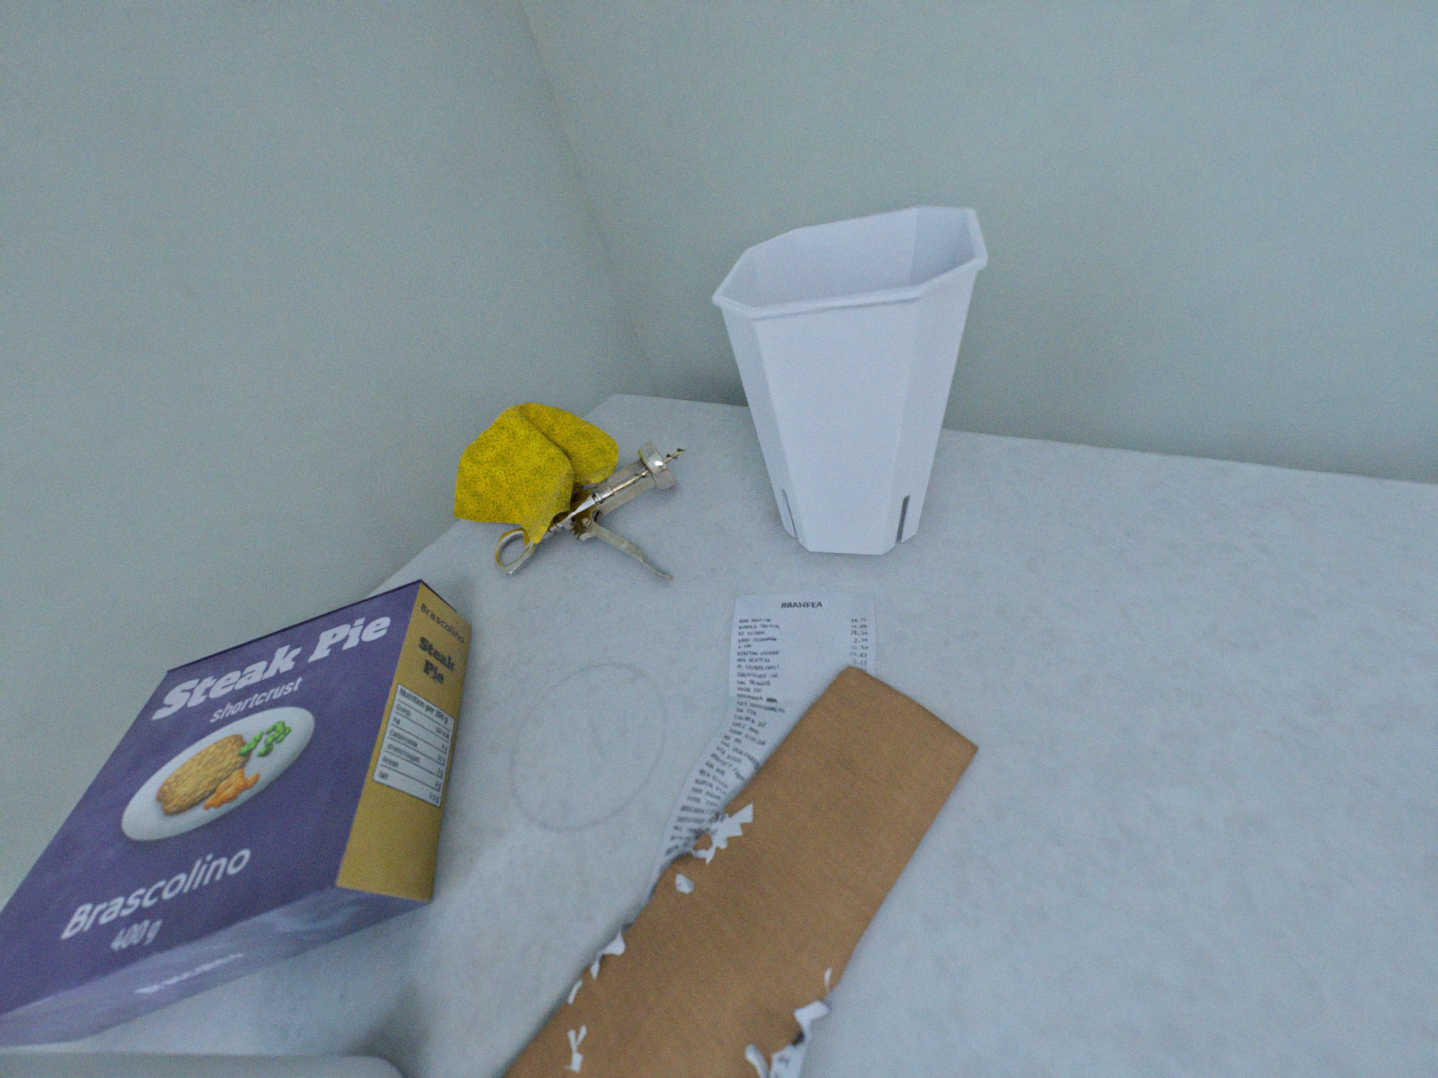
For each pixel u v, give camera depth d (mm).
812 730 197
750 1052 136
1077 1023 131
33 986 153
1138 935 140
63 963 156
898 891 159
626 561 303
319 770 186
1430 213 228
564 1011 153
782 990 144
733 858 171
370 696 207
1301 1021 123
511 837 200
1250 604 198
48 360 235
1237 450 335
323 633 246
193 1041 175
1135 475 259
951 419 431
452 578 332
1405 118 214
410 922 186
